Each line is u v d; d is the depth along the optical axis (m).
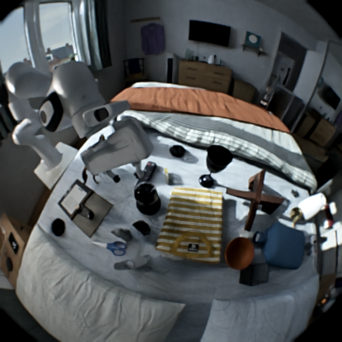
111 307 0.177
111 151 0.257
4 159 0.523
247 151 0.562
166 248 0.352
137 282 0.302
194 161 0.621
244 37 1.186
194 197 0.461
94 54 1.133
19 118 0.324
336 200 0.622
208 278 0.308
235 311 0.164
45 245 0.264
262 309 0.134
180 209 0.436
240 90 1.796
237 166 0.605
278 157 0.554
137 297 0.229
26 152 0.785
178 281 0.308
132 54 1.997
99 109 0.189
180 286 0.296
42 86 0.221
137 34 1.613
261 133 0.708
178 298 0.267
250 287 0.257
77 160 0.622
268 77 1.626
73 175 0.560
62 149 0.783
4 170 0.530
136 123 0.220
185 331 0.171
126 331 0.124
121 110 0.208
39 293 0.117
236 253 0.348
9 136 0.546
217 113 0.791
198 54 1.793
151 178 0.560
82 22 0.708
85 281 0.221
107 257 0.349
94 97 0.202
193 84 1.964
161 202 0.491
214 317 0.172
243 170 0.590
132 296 0.227
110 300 0.195
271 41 1.013
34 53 0.467
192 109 0.805
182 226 0.398
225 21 1.083
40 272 0.175
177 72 2.201
